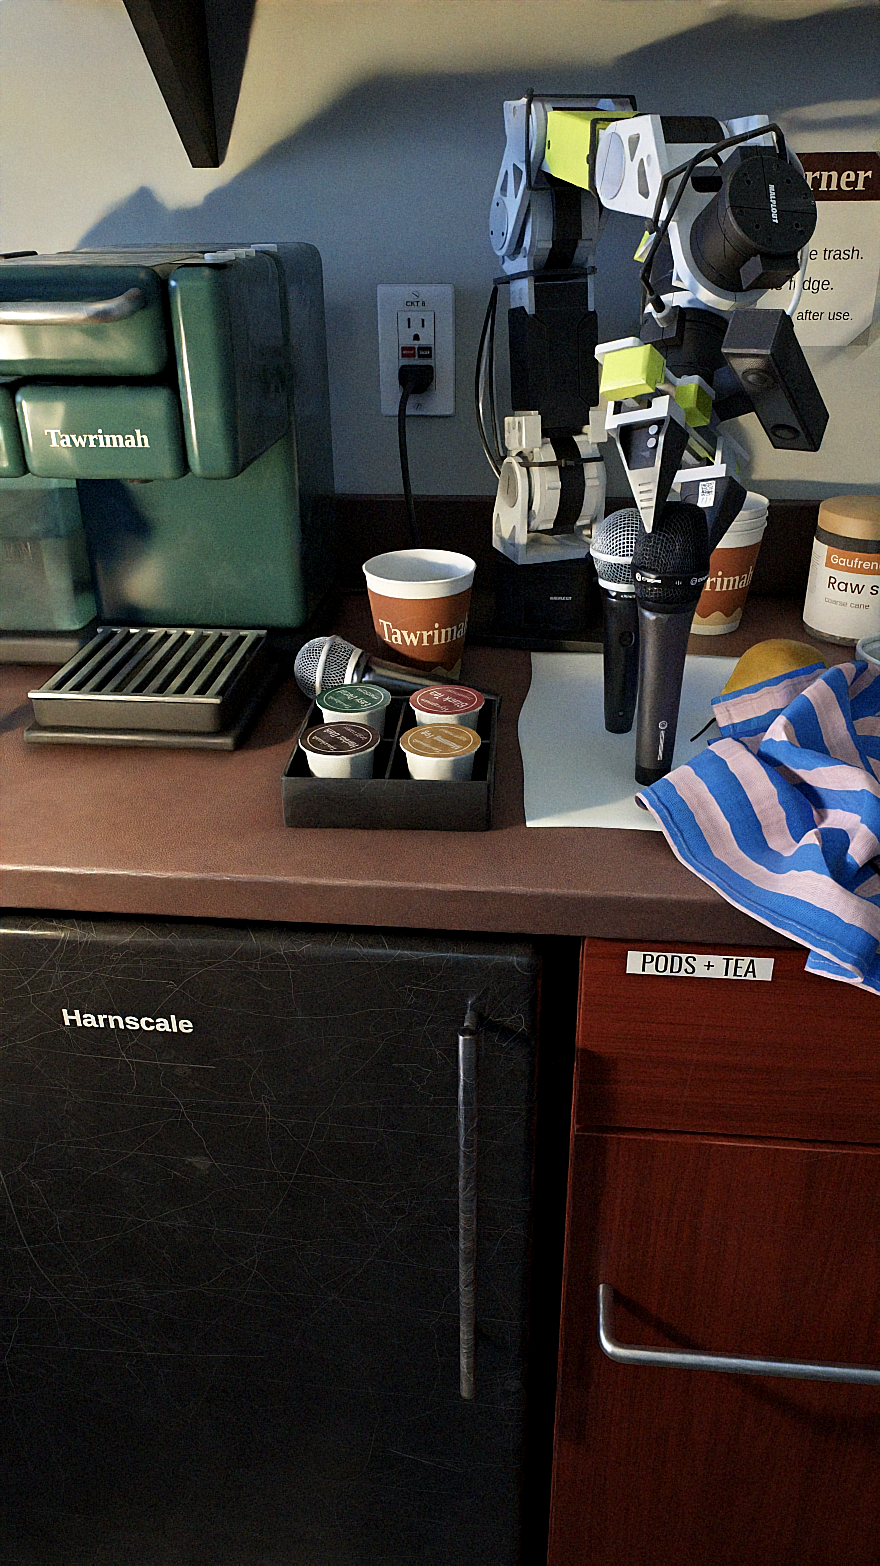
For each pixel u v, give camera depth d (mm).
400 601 854
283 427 826
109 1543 1060
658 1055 714
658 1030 705
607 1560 974
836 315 996
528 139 811
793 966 672
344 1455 958
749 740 786
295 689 910
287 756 803
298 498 886
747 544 964
